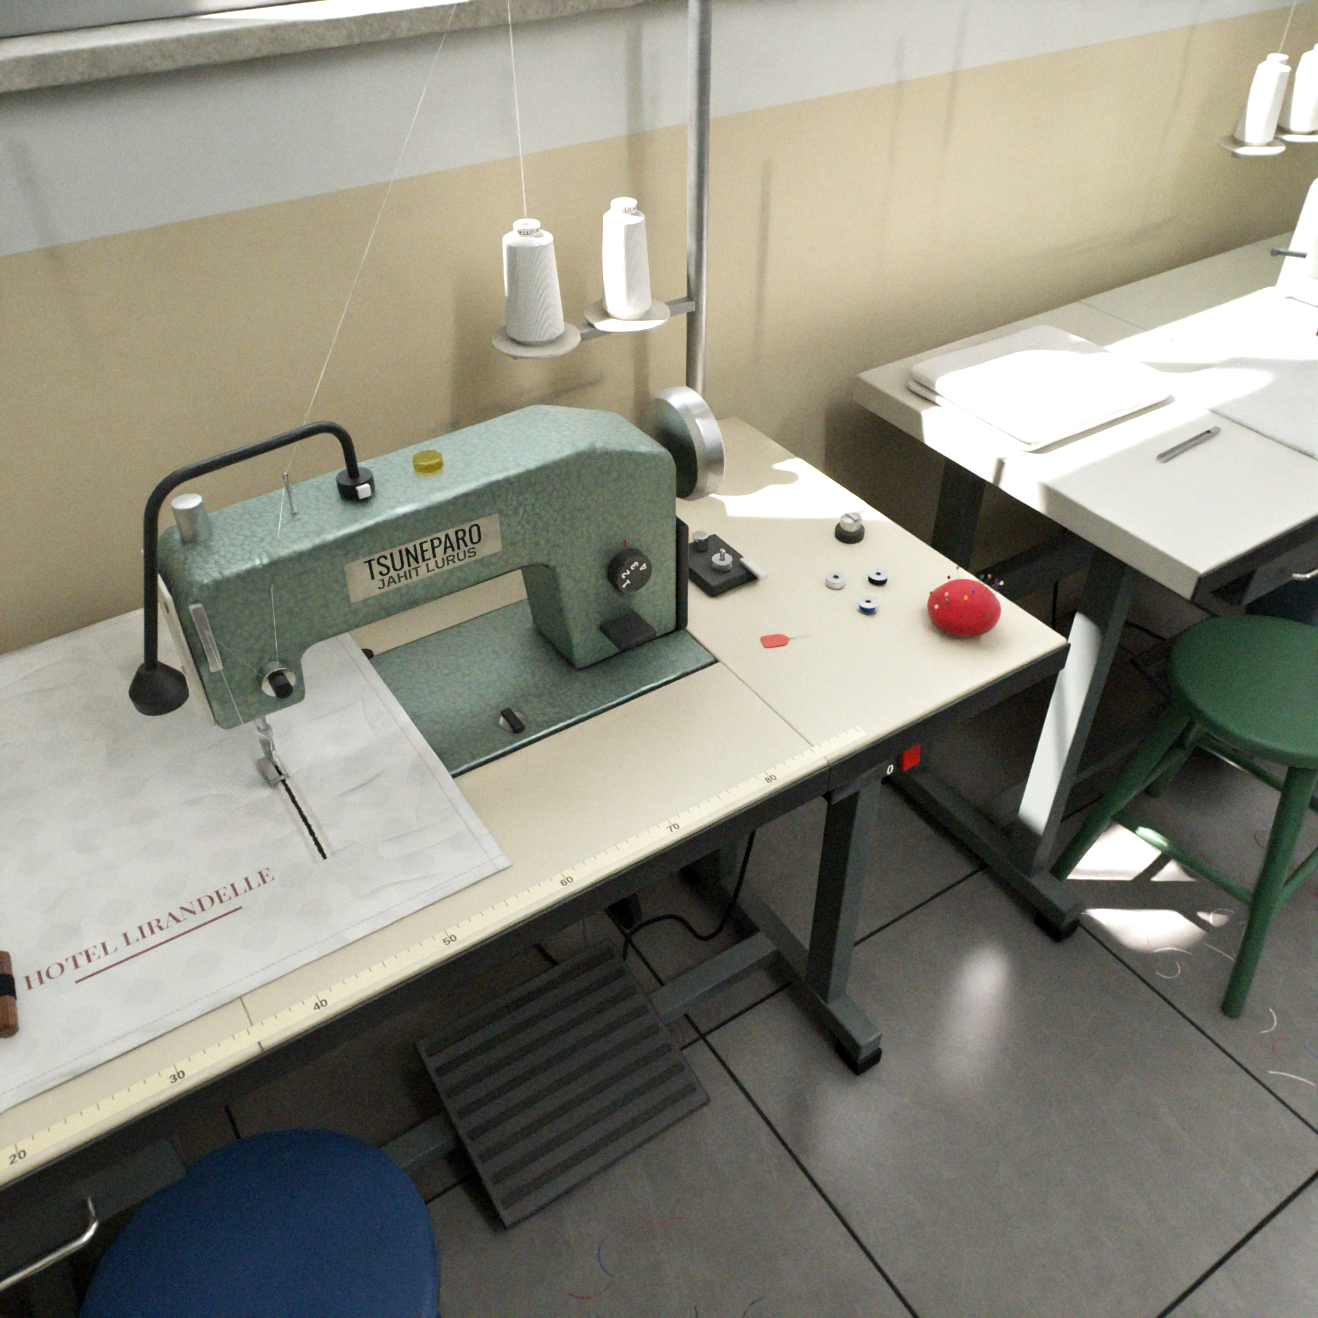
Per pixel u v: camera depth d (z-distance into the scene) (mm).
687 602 1095
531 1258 1395
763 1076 1577
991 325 1736
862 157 1423
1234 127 1803
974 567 2079
